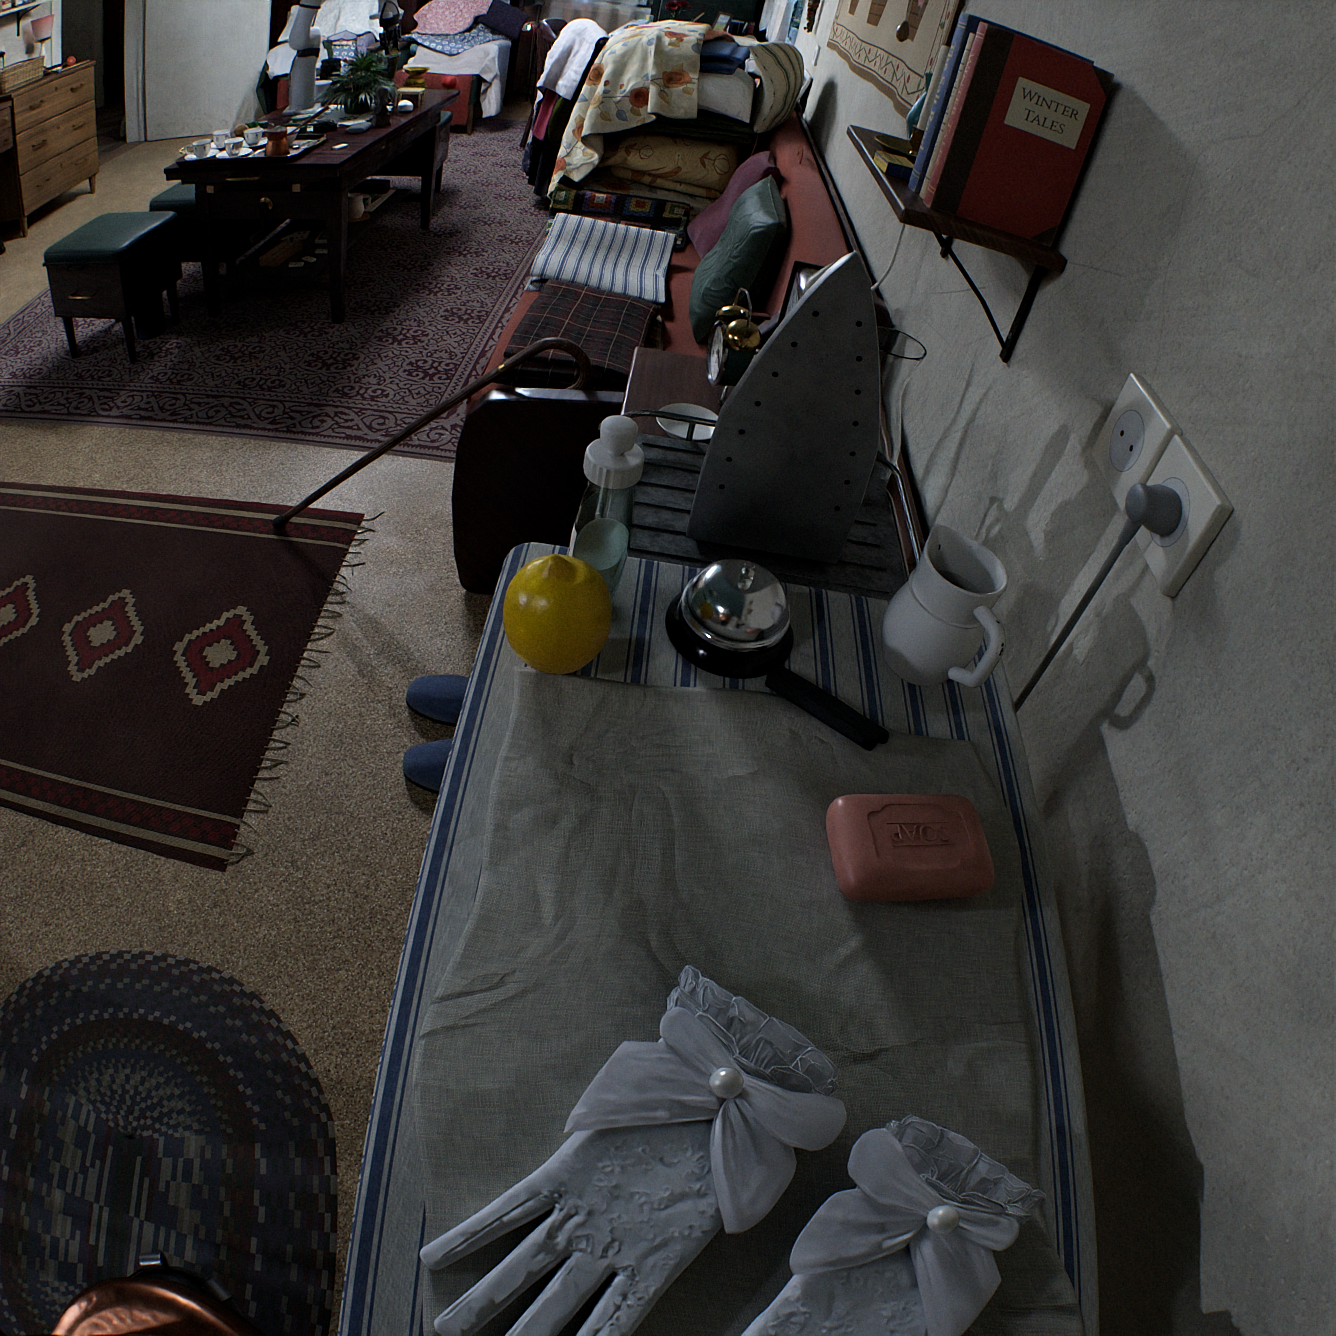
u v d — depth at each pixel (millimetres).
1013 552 793
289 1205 882
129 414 1956
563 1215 293
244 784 1324
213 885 1190
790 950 412
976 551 527
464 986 368
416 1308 259
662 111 2018
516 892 407
